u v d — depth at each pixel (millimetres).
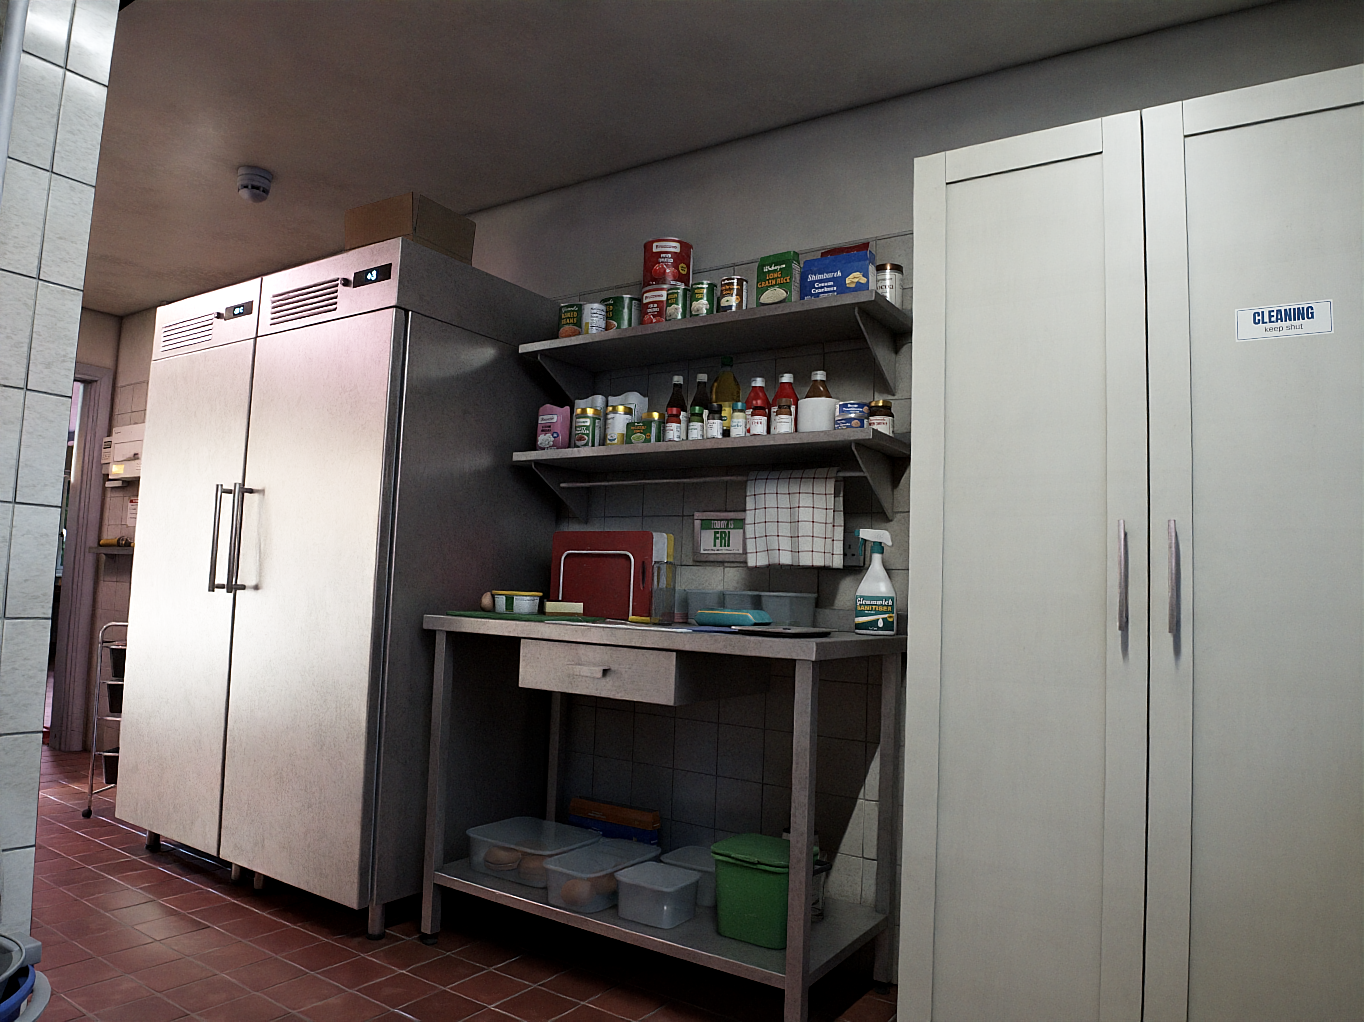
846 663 2488
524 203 3338
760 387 2608
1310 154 1565
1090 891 1659
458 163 3073
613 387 3026
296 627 2643
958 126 2446
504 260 3368
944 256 1918
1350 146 1531
